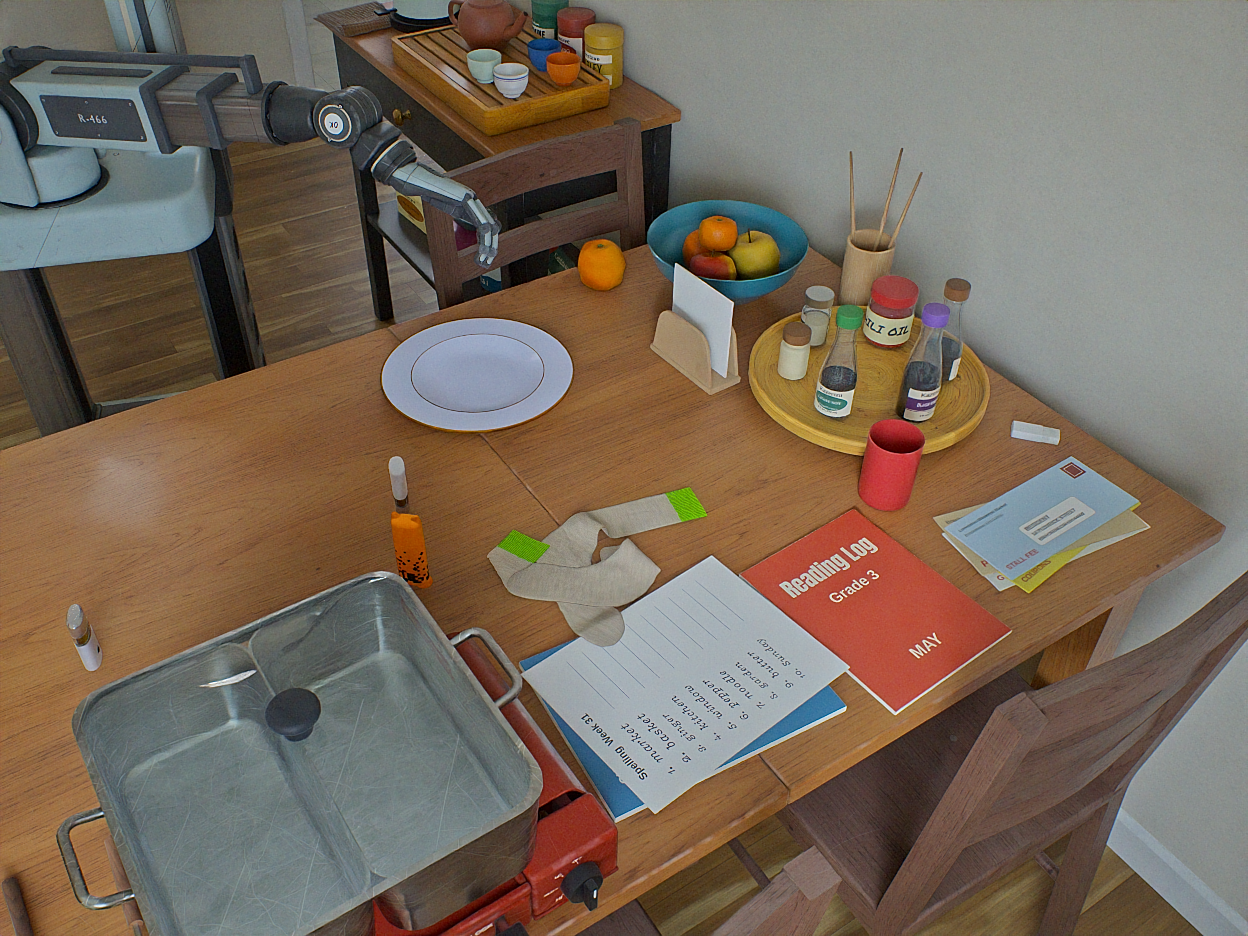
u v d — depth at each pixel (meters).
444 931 0.923
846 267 1.706
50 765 1.116
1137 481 1.465
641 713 1.164
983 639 1.252
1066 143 1.502
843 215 1.926
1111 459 1.497
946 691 1.203
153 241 1.709
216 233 2.014
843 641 1.247
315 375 1.607
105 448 1.479
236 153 3.785
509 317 1.727
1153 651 1.060
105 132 1.565
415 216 2.776
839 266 1.982
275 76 3.971
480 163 1.794
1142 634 1.690
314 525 1.377
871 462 1.380
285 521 1.382
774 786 1.112
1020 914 1.807
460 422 1.499
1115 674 1.039
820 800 1.438
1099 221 1.501
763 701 1.178
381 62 2.344
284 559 1.333
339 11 2.525
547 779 1.008
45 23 3.487
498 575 1.320
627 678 1.198
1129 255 1.481
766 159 2.049
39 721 1.155
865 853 1.383
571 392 1.587
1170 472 1.546
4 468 1.446
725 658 1.220
